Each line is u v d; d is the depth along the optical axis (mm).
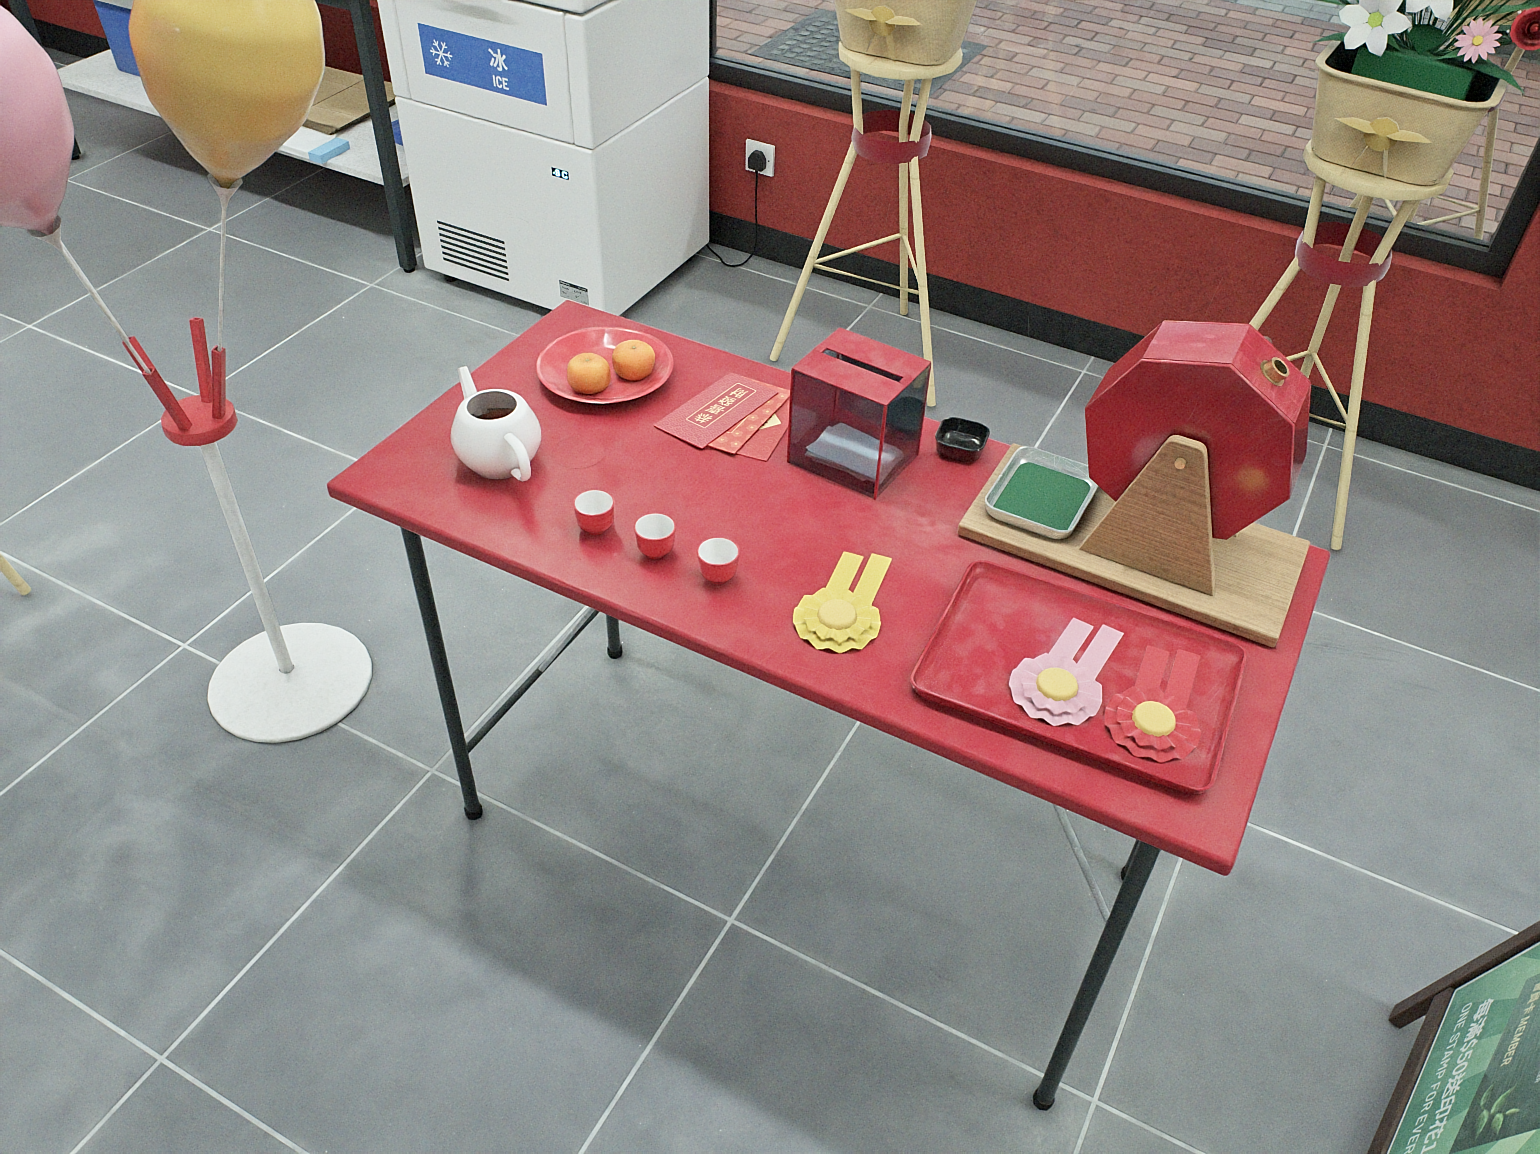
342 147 3400
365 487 1622
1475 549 2745
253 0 1404
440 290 3396
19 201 1396
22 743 2221
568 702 2335
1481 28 2108
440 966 1933
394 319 3282
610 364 1834
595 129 2856
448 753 2240
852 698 1383
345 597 2519
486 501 1609
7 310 3257
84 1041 1824
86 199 3716
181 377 3060
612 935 1983
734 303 3396
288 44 1443
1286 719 2363
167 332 3204
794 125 3276
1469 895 2088
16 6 3570
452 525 1573
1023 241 3162
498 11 2765
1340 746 2318
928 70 2574
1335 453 2987
